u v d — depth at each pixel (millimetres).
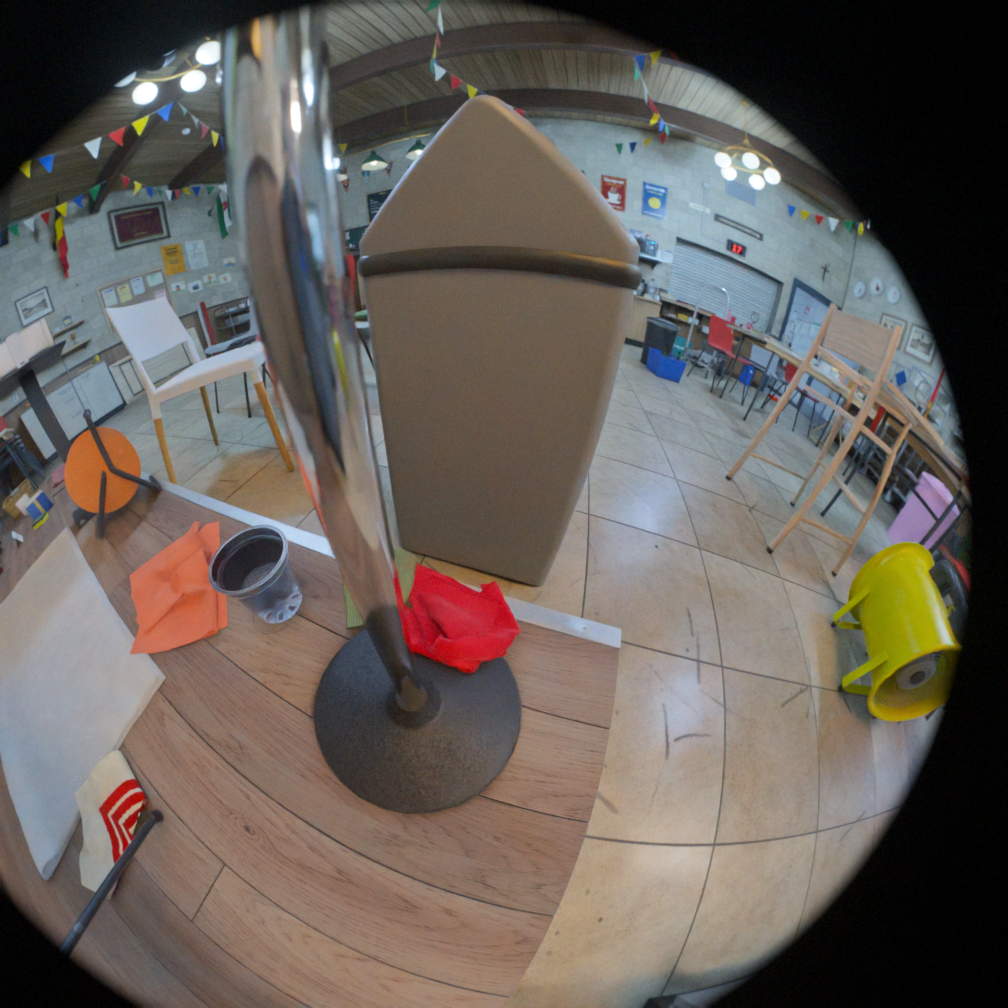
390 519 845
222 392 2153
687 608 574
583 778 245
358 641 372
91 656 336
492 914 150
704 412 1534
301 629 401
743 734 338
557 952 157
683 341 3012
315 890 170
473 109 113
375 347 403
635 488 903
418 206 230
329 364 55
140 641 369
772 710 343
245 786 248
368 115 1591
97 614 397
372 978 94
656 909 165
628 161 1529
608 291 234
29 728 200
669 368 1975
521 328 311
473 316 322
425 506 609
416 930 142
